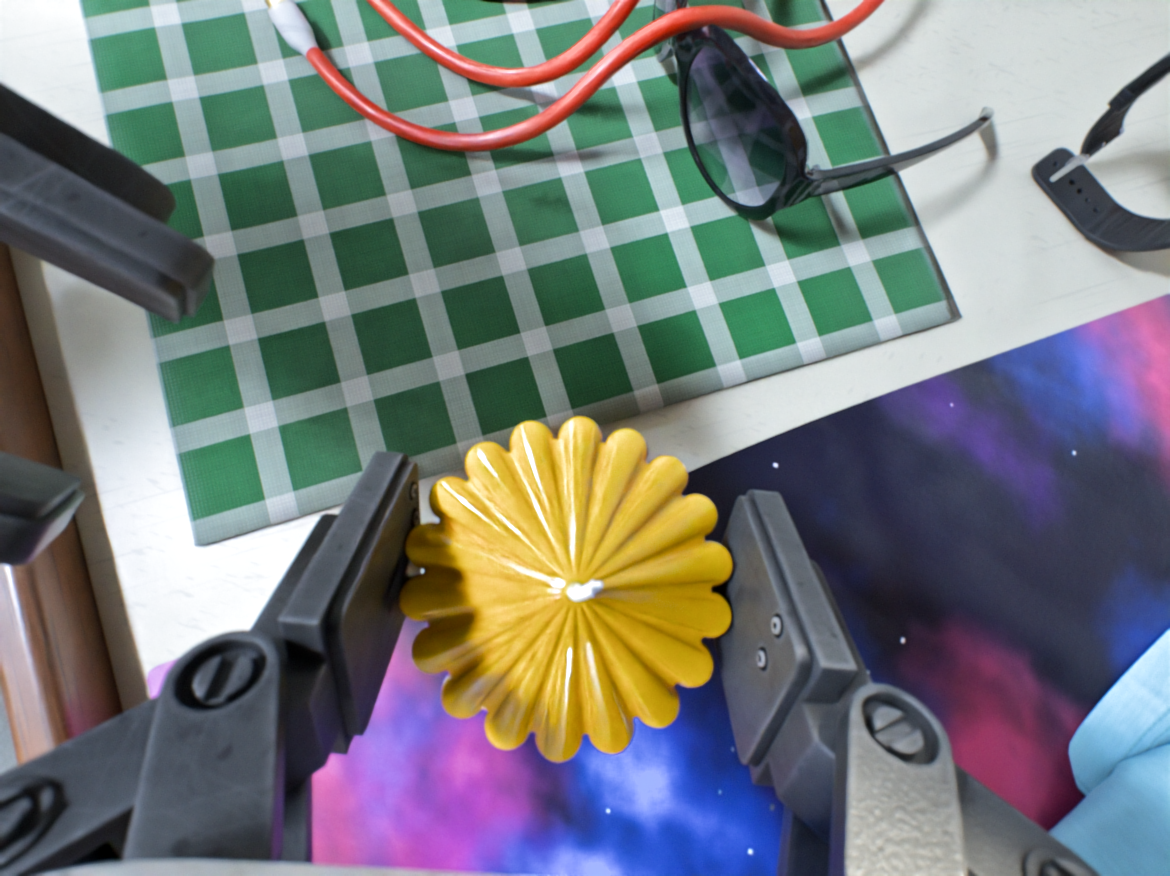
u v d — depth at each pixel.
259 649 0.070
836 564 0.218
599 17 0.249
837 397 0.231
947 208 0.250
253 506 0.203
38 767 0.060
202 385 0.208
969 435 0.232
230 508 0.202
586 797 0.198
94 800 0.058
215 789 0.055
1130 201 0.258
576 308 0.226
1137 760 0.203
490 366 0.219
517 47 0.244
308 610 0.071
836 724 0.075
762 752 0.088
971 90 0.261
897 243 0.242
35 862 0.053
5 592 0.174
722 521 0.218
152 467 0.206
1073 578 0.225
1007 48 0.267
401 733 0.197
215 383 0.209
